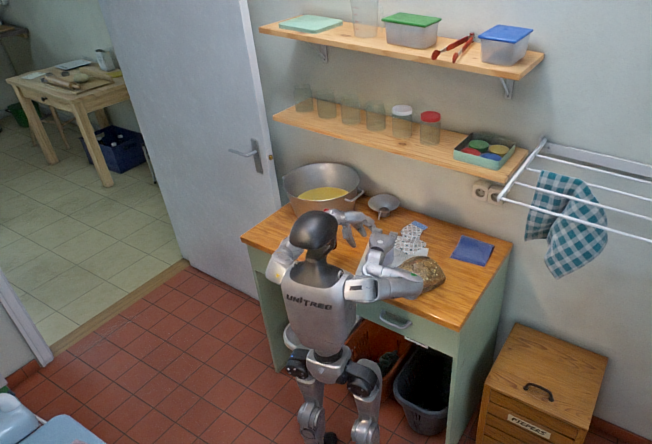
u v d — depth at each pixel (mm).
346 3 1805
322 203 1939
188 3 1967
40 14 4267
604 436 2229
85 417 2267
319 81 2053
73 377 2446
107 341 2638
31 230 3447
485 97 1720
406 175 2076
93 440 1257
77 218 3576
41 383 2414
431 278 1706
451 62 1454
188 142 2462
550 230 1559
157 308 2845
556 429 1834
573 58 1510
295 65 2074
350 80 1972
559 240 1512
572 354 2015
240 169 2341
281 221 2071
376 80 1910
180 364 2521
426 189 2060
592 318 1970
